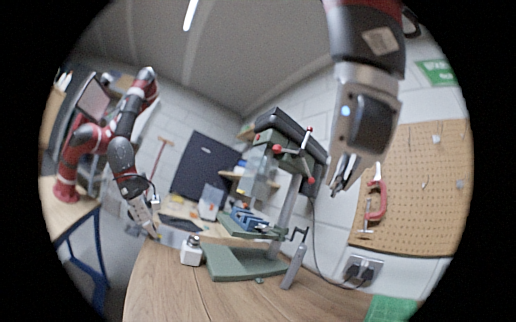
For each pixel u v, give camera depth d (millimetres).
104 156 975
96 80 136
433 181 113
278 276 330
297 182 489
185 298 130
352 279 245
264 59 1002
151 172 1446
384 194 274
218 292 190
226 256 350
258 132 471
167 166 1585
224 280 240
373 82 53
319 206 545
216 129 2002
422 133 174
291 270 270
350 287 224
